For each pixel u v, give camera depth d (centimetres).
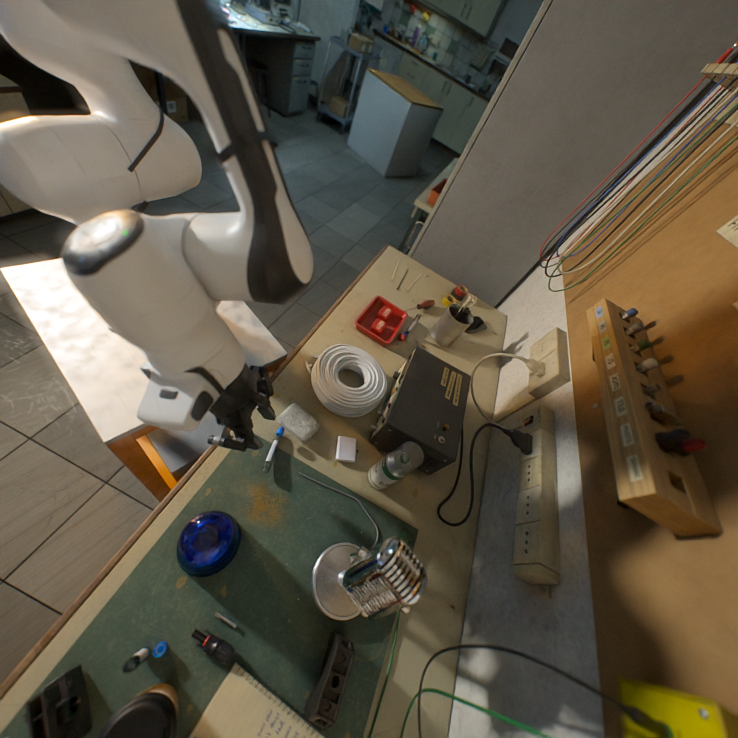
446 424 58.9
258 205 27.7
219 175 256.2
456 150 524.2
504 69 478.6
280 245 29.2
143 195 45.5
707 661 24.1
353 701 41.1
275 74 346.5
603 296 63.2
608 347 42.6
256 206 27.8
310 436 58.5
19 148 34.2
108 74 35.8
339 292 224.7
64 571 99.0
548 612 39.5
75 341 60.0
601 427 45.6
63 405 124.7
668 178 65.2
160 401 31.5
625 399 35.4
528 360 66.2
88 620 37.3
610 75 76.1
